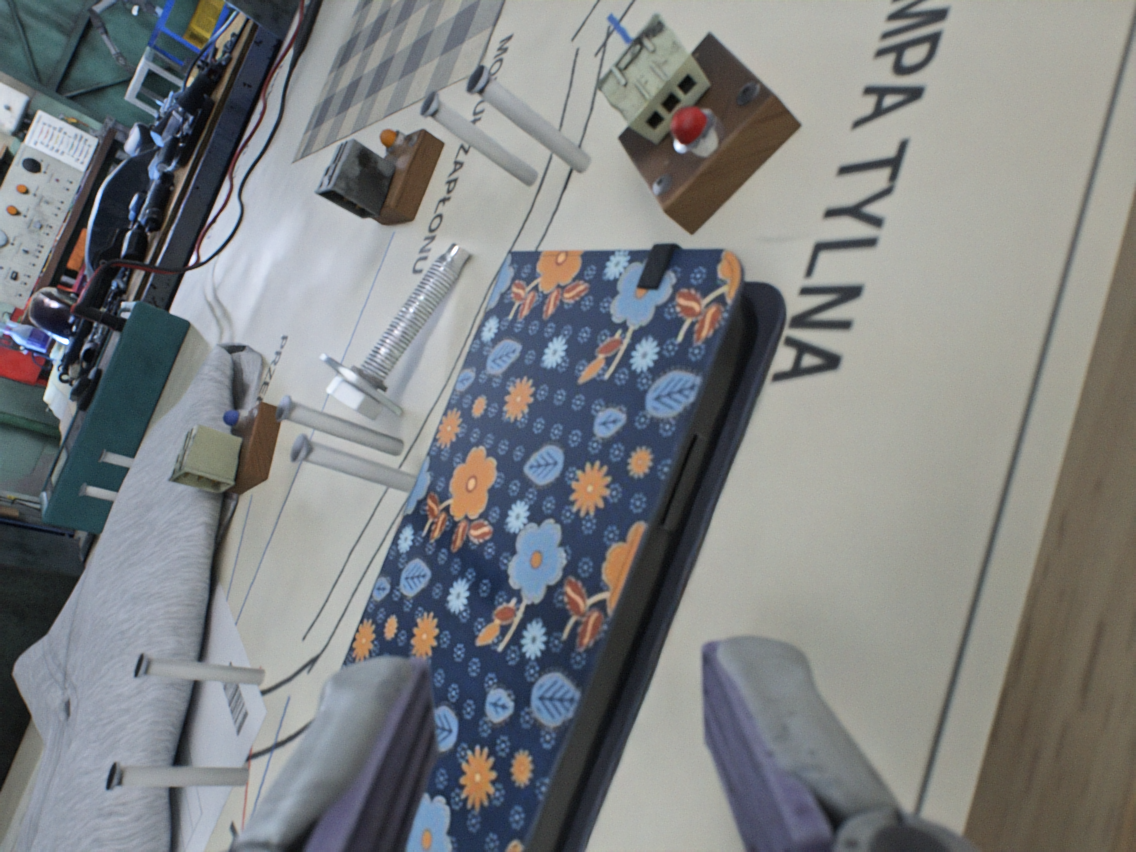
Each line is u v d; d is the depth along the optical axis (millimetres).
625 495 125
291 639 245
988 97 119
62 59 5296
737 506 128
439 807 135
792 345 131
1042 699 87
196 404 355
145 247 1606
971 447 102
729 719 80
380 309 285
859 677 103
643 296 139
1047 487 94
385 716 82
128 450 552
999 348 104
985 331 106
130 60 5591
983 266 110
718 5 184
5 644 502
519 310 172
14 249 3854
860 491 112
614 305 145
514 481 151
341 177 275
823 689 106
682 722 122
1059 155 107
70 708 336
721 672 87
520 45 269
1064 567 90
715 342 121
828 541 114
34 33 5210
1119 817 79
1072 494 92
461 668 144
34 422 5103
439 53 334
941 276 114
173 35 5060
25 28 5176
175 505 329
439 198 278
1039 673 88
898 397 113
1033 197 108
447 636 151
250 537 308
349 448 262
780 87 157
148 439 390
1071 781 82
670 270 136
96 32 5438
